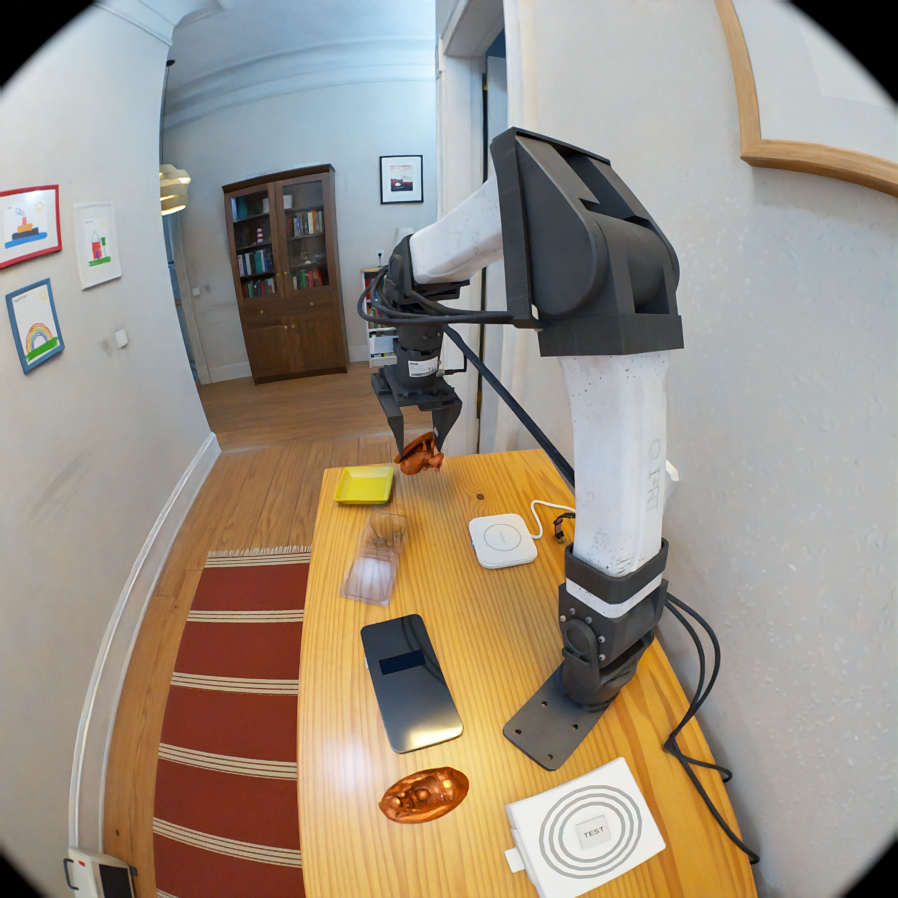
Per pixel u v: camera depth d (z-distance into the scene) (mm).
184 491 1750
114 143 648
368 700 312
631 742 257
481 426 2045
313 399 2900
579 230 140
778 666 191
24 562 576
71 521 854
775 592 211
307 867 162
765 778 156
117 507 1158
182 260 2573
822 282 131
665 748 243
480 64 899
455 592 424
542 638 368
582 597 243
